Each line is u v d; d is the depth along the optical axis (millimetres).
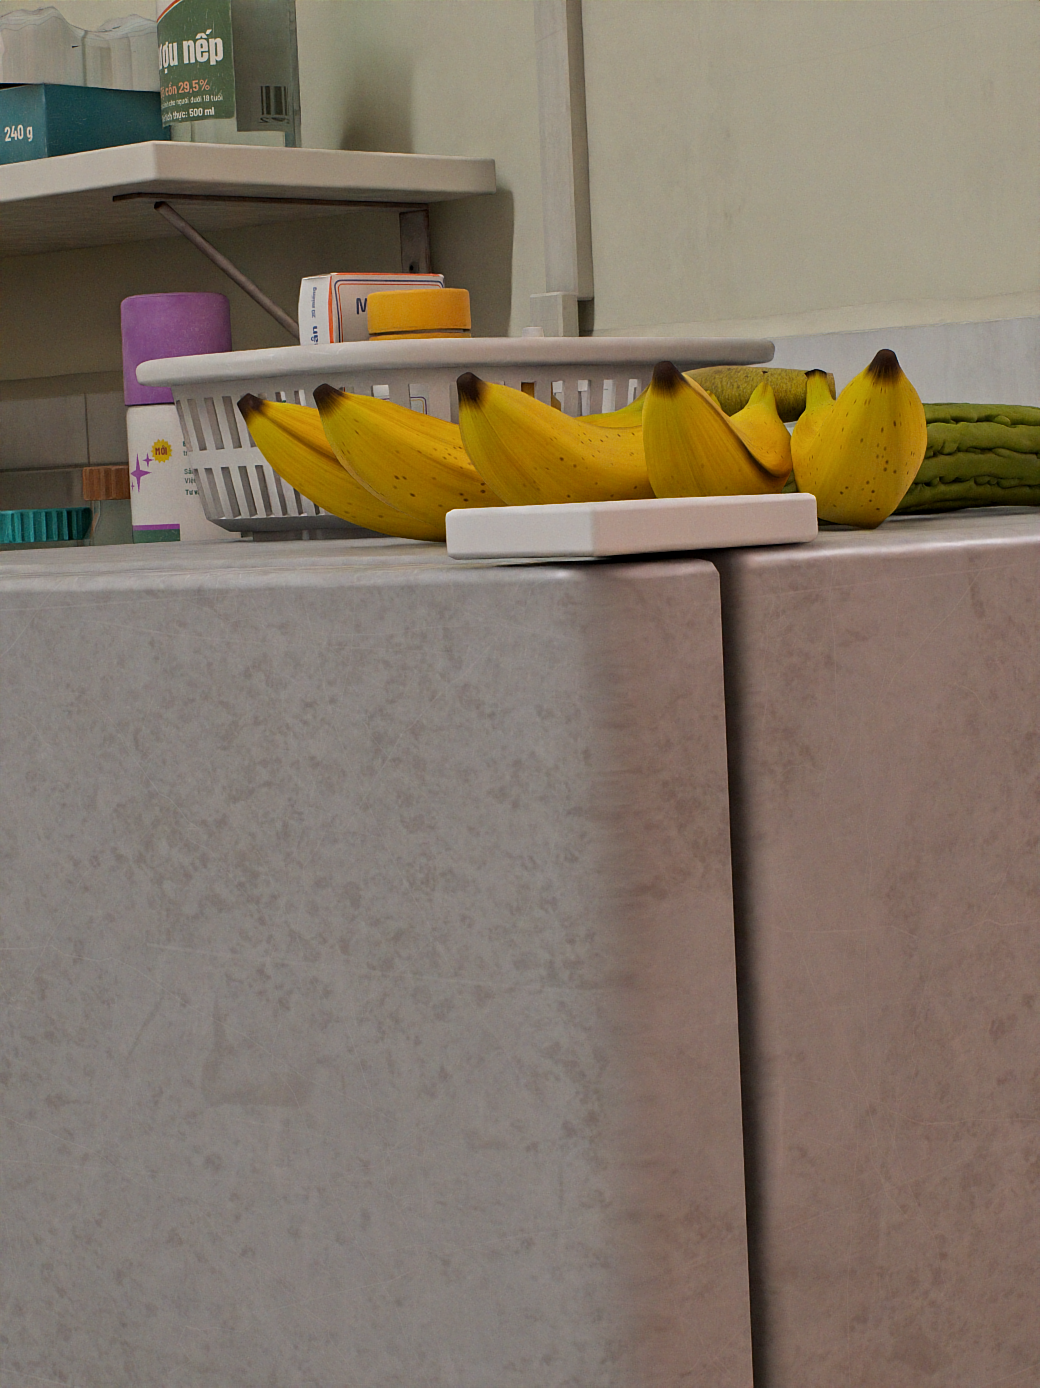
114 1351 923
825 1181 849
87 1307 930
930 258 1554
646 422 937
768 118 1616
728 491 958
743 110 1626
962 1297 890
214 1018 883
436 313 1257
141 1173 908
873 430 930
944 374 1538
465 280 1770
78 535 1800
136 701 895
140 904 900
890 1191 868
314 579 848
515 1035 815
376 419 998
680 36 1651
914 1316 876
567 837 801
